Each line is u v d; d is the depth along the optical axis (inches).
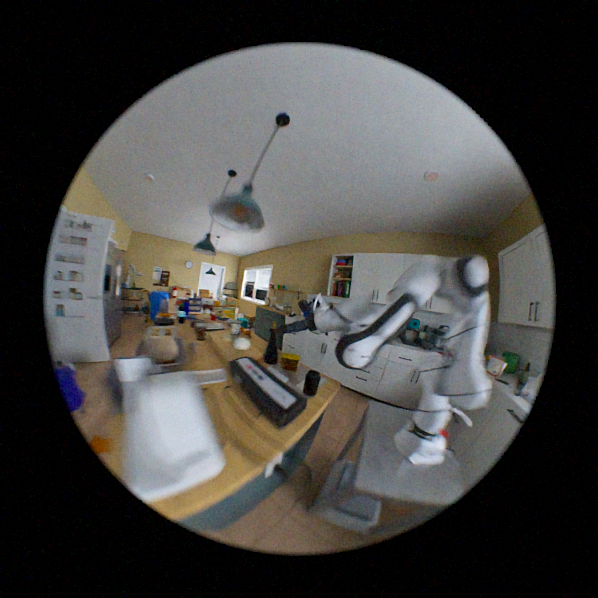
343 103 10.02
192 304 91.74
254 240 126.89
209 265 167.82
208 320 47.27
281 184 47.82
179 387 4.98
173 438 2.71
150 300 79.01
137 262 83.39
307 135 22.32
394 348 46.72
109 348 26.82
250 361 20.99
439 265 8.75
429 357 11.75
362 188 41.87
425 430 6.88
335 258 87.79
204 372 17.65
